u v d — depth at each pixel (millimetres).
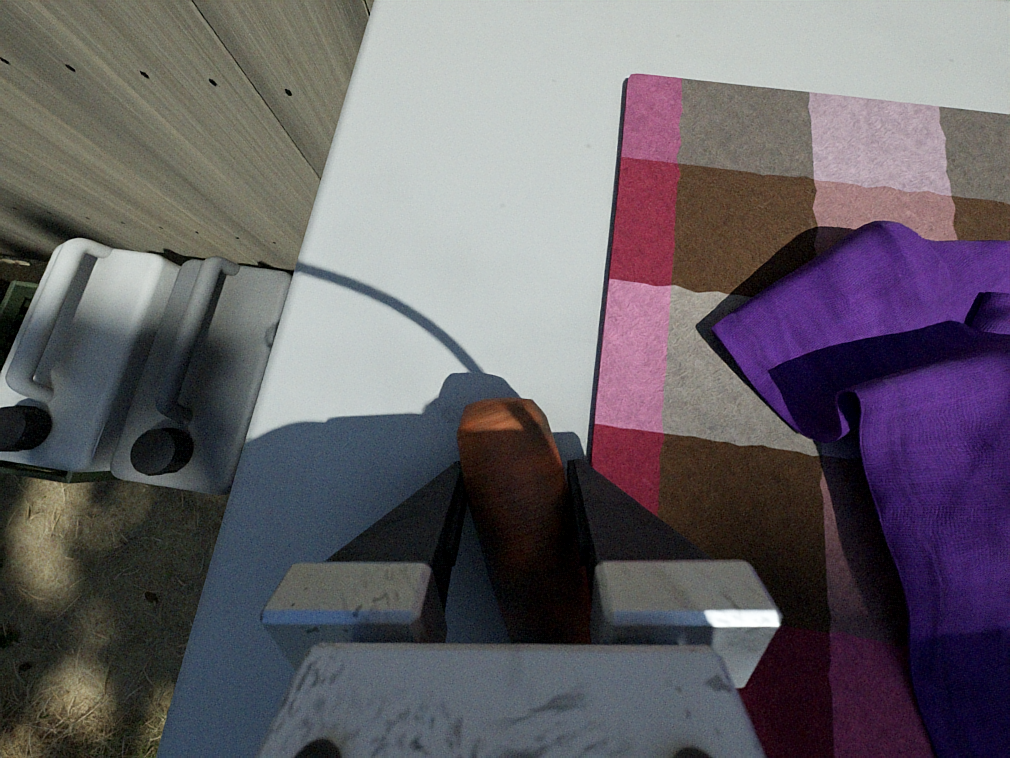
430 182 139
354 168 141
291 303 130
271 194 496
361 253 133
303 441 120
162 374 498
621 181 136
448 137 143
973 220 133
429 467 118
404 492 116
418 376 124
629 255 130
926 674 100
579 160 141
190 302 471
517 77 149
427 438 120
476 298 130
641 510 84
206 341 507
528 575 86
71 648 773
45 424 474
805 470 115
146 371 499
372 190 139
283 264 720
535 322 128
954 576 95
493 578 92
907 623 98
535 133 144
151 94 358
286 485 117
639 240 131
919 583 97
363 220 136
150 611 786
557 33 154
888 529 101
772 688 103
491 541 90
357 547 77
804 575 109
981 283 119
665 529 78
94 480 719
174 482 469
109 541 815
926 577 96
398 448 119
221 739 103
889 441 101
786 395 117
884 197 135
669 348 123
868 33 154
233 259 732
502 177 140
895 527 101
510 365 125
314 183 459
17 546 815
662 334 124
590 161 141
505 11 157
